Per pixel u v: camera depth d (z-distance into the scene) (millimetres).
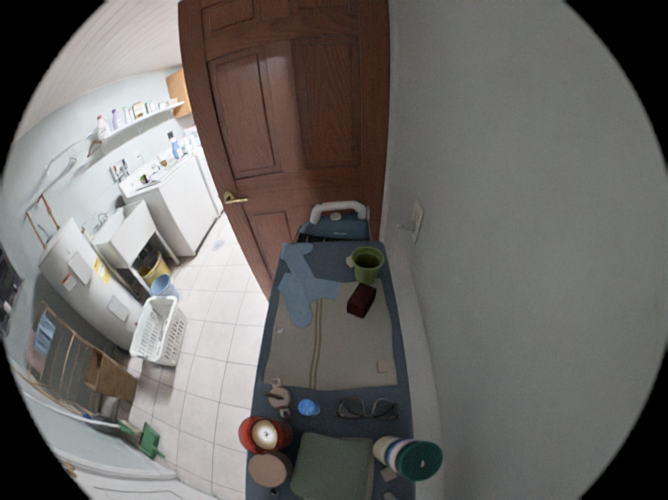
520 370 162
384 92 629
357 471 282
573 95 55
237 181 870
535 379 133
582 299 92
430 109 374
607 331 55
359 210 743
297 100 646
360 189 946
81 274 709
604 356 51
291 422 374
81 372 676
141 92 1256
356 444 325
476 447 192
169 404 978
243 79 554
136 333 1105
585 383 63
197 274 1863
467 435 229
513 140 167
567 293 112
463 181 306
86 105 551
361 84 608
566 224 113
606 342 53
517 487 67
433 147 402
